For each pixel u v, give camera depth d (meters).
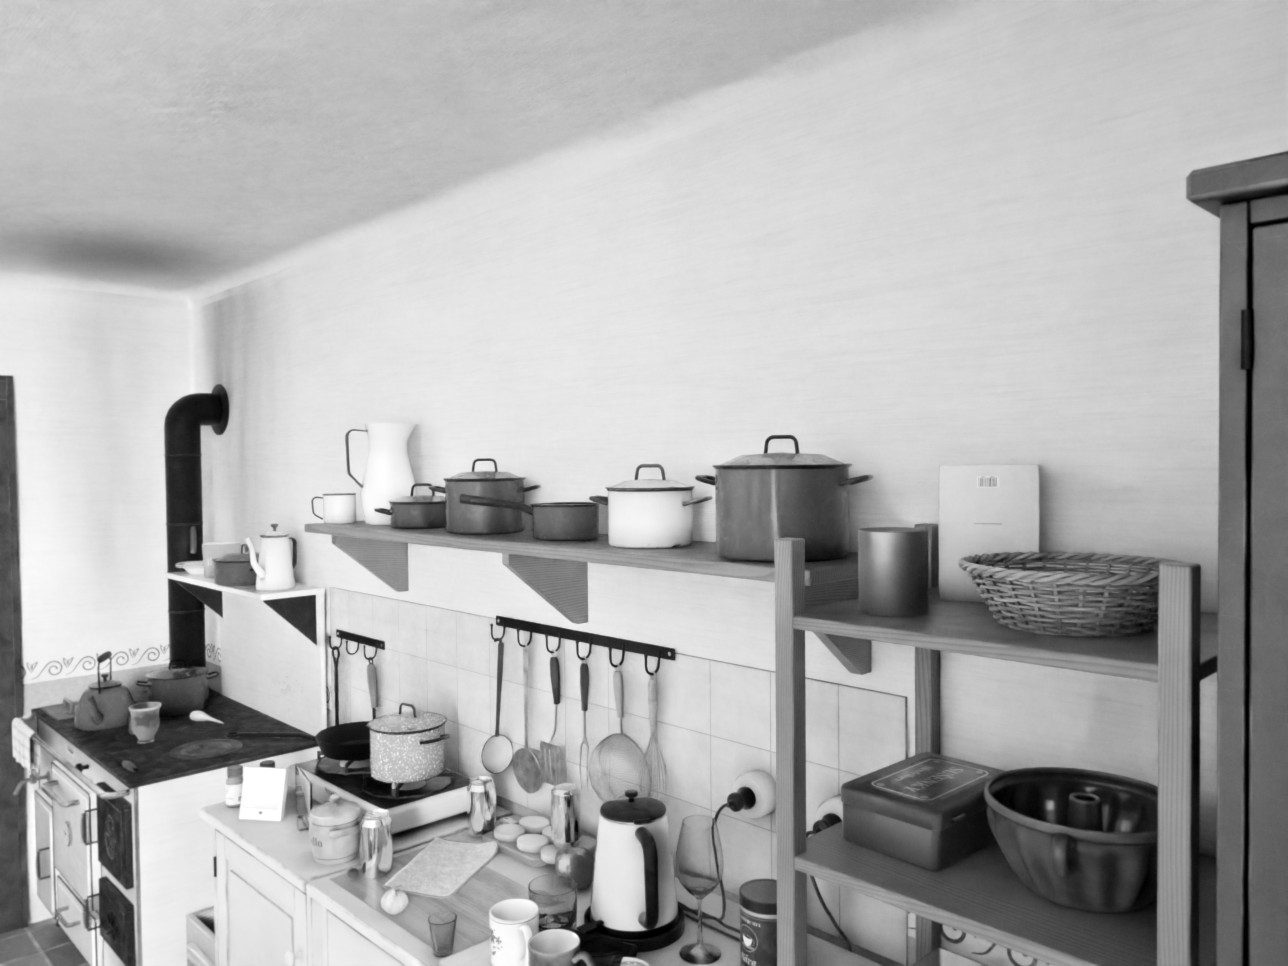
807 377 1.706
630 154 2.011
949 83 1.497
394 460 2.468
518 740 2.346
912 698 1.572
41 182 2.327
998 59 1.439
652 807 1.684
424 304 2.619
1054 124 1.382
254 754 2.909
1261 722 0.808
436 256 2.570
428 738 2.281
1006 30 1.426
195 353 3.878
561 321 2.198
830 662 1.686
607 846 1.654
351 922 1.828
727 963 1.580
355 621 2.936
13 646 3.451
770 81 1.711
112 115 1.887
